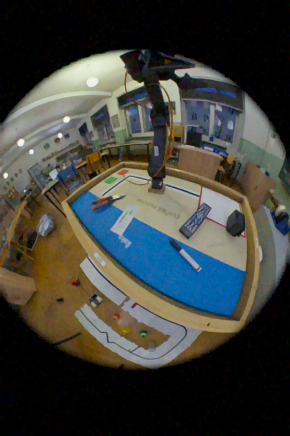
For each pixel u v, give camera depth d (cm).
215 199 33.5
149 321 34.0
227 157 98.6
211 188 39.0
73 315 31.1
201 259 19.1
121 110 196.3
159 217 32.3
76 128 366.9
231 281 10.2
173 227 28.5
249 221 17.4
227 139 93.6
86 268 69.7
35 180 323.4
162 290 15.9
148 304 11.5
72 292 52.9
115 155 407.8
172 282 16.9
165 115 22.1
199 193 38.0
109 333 22.7
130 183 52.1
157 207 35.8
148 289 15.8
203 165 95.0
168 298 14.1
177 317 7.8
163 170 33.0
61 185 296.5
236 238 18.5
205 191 38.3
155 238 27.0
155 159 31.3
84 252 89.9
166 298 14.2
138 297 13.0
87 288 59.2
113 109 189.5
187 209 32.6
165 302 11.3
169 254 22.6
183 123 148.8
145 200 39.7
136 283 15.5
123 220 33.7
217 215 27.5
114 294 55.0
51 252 88.8
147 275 19.5
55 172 114.3
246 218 20.1
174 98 89.6
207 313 7.0
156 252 23.8
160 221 31.1
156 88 9.9
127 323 33.6
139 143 197.1
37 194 332.1
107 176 65.9
